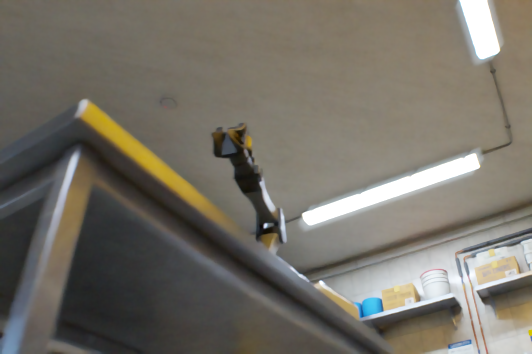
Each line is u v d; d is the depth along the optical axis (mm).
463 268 4312
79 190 640
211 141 3343
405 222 4420
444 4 2615
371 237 4580
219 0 2474
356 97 3137
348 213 4220
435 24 2721
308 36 2720
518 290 3986
